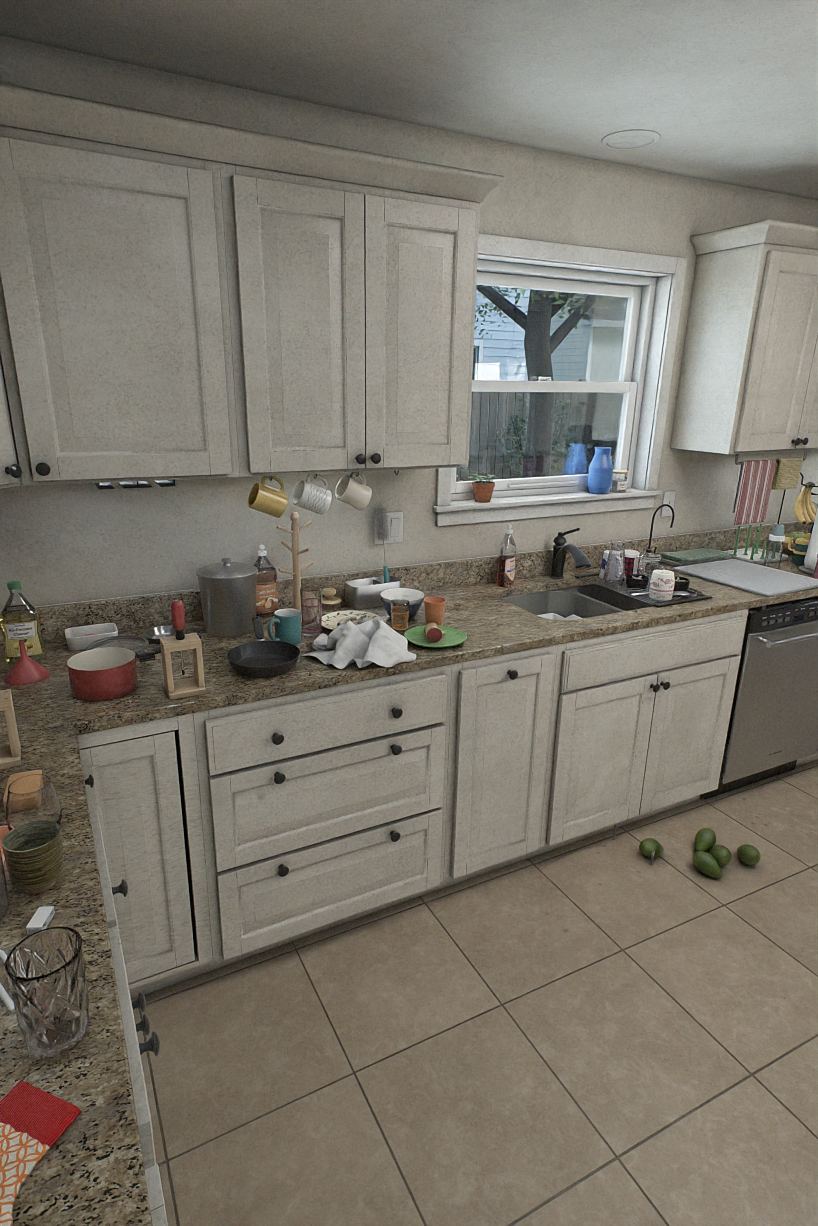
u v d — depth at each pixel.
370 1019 1.981
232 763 1.859
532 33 1.666
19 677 1.860
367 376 2.070
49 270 1.651
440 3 1.543
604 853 2.690
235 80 1.958
